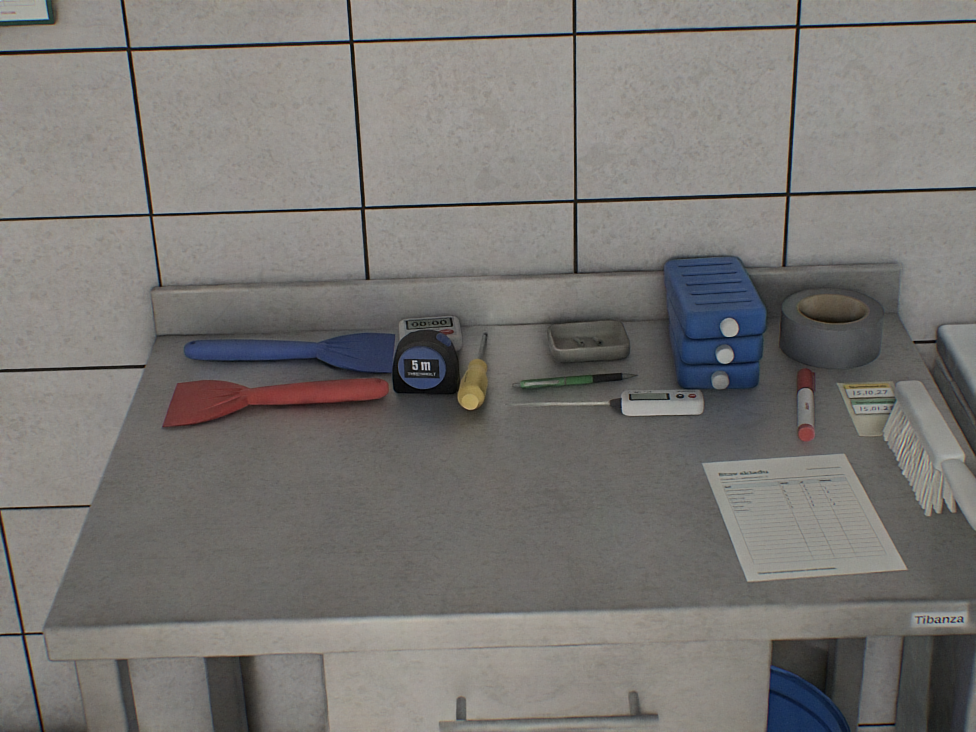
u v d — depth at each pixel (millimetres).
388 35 1800
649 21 1795
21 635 2176
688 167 1874
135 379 1997
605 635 1439
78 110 1837
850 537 1515
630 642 1443
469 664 1484
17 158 1863
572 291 1926
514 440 1700
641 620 1432
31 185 1878
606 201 1895
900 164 1875
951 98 1838
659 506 1576
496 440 1701
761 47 1809
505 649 1476
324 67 1816
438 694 1499
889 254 1927
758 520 1546
